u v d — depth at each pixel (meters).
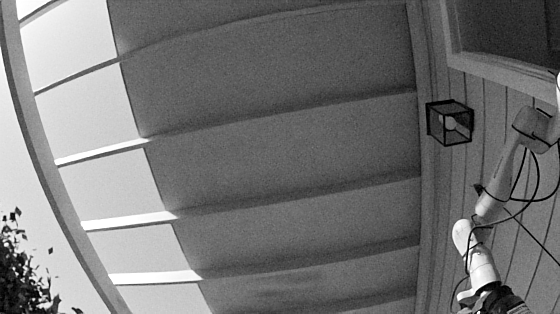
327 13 1.933
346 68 2.069
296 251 2.611
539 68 0.912
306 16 1.942
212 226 2.521
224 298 2.829
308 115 2.190
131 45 1.987
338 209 2.463
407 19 1.933
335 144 2.267
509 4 1.879
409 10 1.748
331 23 1.958
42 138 2.023
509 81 0.985
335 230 2.535
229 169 2.336
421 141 2.089
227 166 2.328
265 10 1.926
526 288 1.002
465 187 1.598
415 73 2.064
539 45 1.982
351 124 2.213
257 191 2.403
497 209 0.678
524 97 0.932
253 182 2.375
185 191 2.404
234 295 2.811
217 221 2.503
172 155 2.294
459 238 0.735
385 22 1.947
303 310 2.826
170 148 2.274
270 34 1.986
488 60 1.143
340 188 2.303
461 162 1.595
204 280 2.565
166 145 2.265
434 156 2.001
